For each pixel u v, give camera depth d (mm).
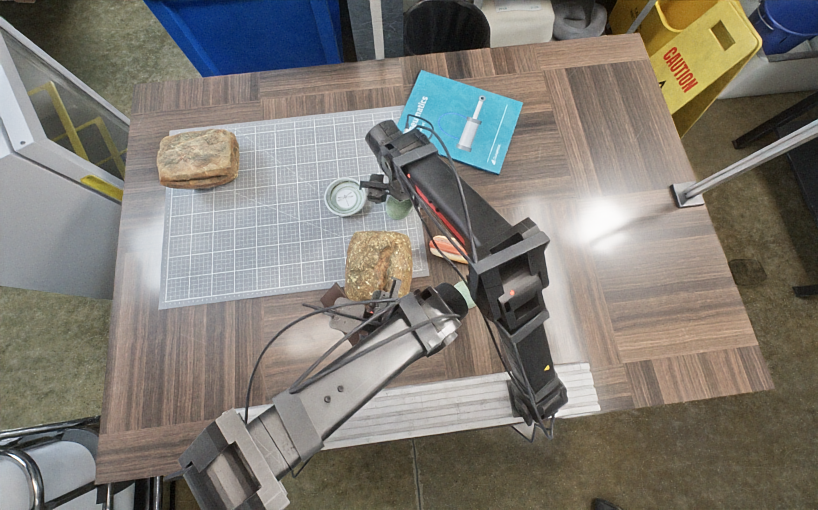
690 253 795
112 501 1008
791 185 1623
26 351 1421
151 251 795
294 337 745
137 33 1855
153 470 678
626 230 810
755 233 1560
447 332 400
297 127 879
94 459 1023
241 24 1212
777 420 1356
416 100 890
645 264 788
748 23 1108
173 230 806
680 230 810
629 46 951
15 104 740
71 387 1385
